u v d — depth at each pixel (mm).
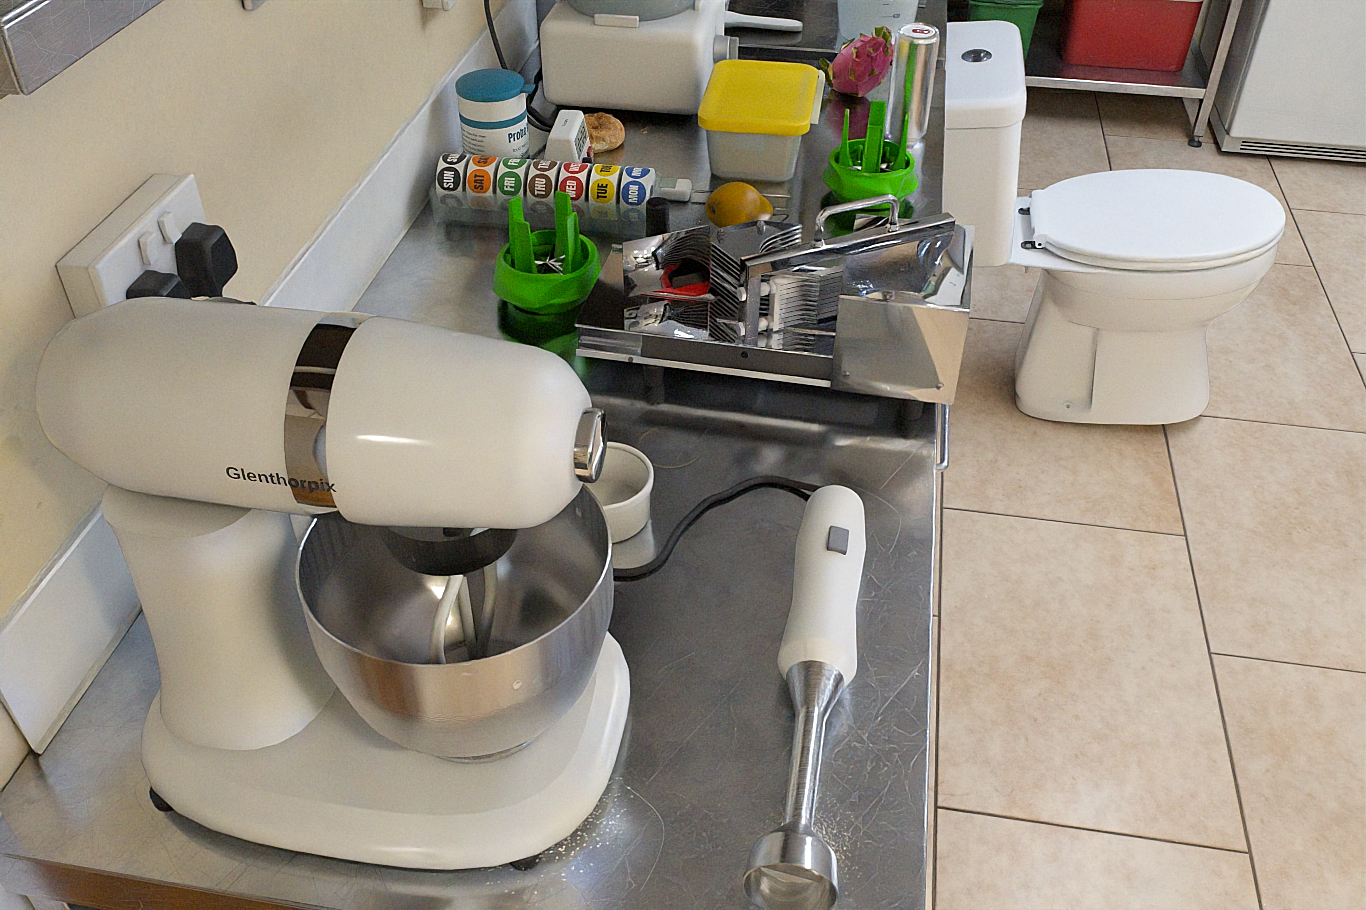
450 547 725
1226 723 2029
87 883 834
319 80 1233
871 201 1159
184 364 683
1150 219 2379
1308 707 2055
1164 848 1848
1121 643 2164
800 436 1177
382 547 876
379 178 1390
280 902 802
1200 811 1898
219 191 1069
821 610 925
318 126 1242
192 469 694
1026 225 2494
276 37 1136
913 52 1586
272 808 817
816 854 765
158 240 924
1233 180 2464
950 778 1945
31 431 858
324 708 878
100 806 856
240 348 685
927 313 1117
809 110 1533
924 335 1132
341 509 696
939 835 1865
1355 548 2351
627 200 1449
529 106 1741
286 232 1200
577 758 847
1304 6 3294
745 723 914
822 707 877
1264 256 2313
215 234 955
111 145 911
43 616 881
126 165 932
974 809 1901
